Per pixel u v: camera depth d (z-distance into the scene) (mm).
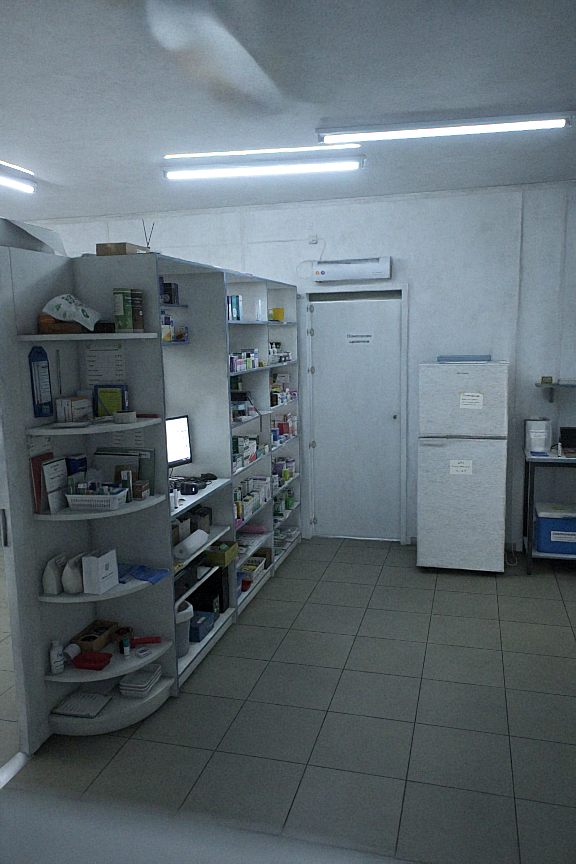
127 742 2953
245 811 2516
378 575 4862
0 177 4352
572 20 2299
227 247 5565
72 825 220
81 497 2886
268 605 4373
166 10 2153
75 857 216
